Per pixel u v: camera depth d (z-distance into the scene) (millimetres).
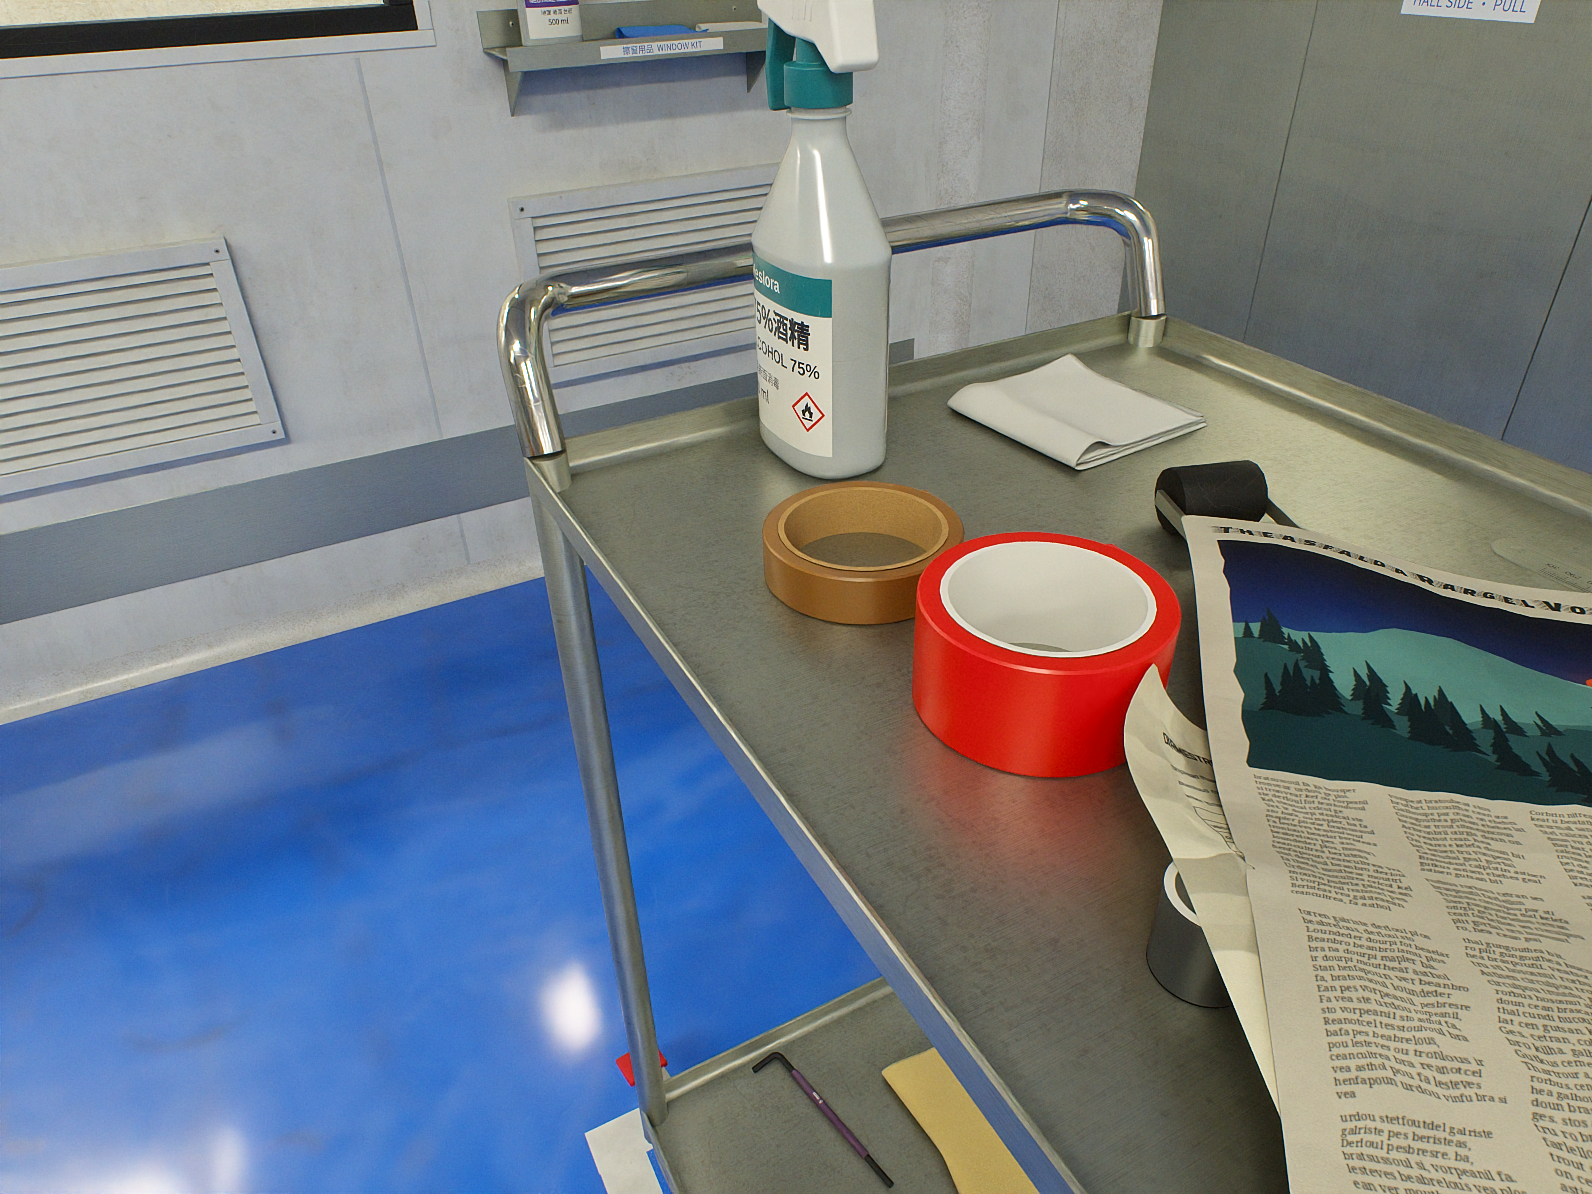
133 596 1775
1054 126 1876
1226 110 1507
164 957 1342
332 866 1464
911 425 667
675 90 1797
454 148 1679
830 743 417
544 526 613
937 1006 295
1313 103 1389
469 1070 1202
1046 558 446
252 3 3319
